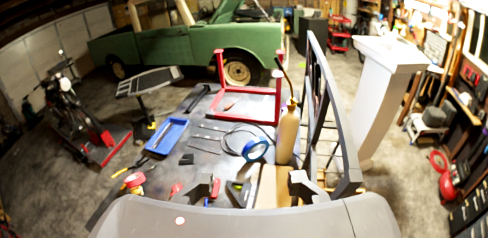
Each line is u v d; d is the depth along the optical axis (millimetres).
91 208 1261
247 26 2122
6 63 2142
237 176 656
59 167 1700
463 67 629
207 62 2612
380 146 1445
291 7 4912
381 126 1007
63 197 1305
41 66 3249
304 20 3350
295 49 4211
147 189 630
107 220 79
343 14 4478
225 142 823
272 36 2077
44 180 1457
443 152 894
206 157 759
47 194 1279
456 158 632
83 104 1641
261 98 1089
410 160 1117
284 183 534
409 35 1816
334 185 1272
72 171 1667
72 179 1556
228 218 90
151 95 3119
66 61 3662
